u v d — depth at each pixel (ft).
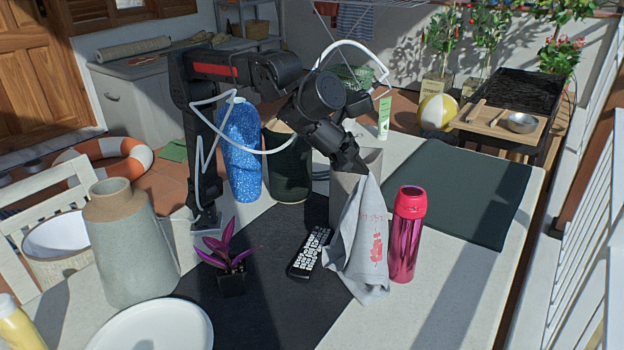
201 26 12.039
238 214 3.485
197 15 11.801
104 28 9.349
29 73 8.917
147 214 2.425
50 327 2.462
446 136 8.699
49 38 9.042
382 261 2.534
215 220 3.273
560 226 5.921
